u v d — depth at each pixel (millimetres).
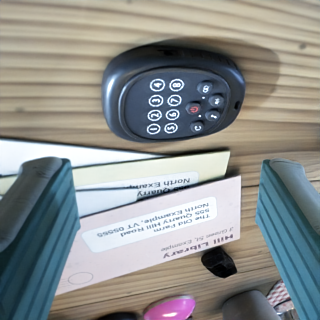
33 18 152
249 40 211
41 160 96
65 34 165
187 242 348
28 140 201
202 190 293
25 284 69
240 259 450
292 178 110
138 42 184
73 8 157
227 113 232
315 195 104
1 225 70
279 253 109
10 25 150
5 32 151
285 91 257
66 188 100
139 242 315
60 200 95
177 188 286
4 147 195
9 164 205
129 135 213
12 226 71
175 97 205
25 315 69
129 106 196
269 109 265
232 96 222
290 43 225
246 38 209
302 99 270
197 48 202
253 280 524
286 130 291
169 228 317
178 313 459
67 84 185
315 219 91
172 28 186
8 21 148
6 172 208
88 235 278
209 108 222
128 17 172
